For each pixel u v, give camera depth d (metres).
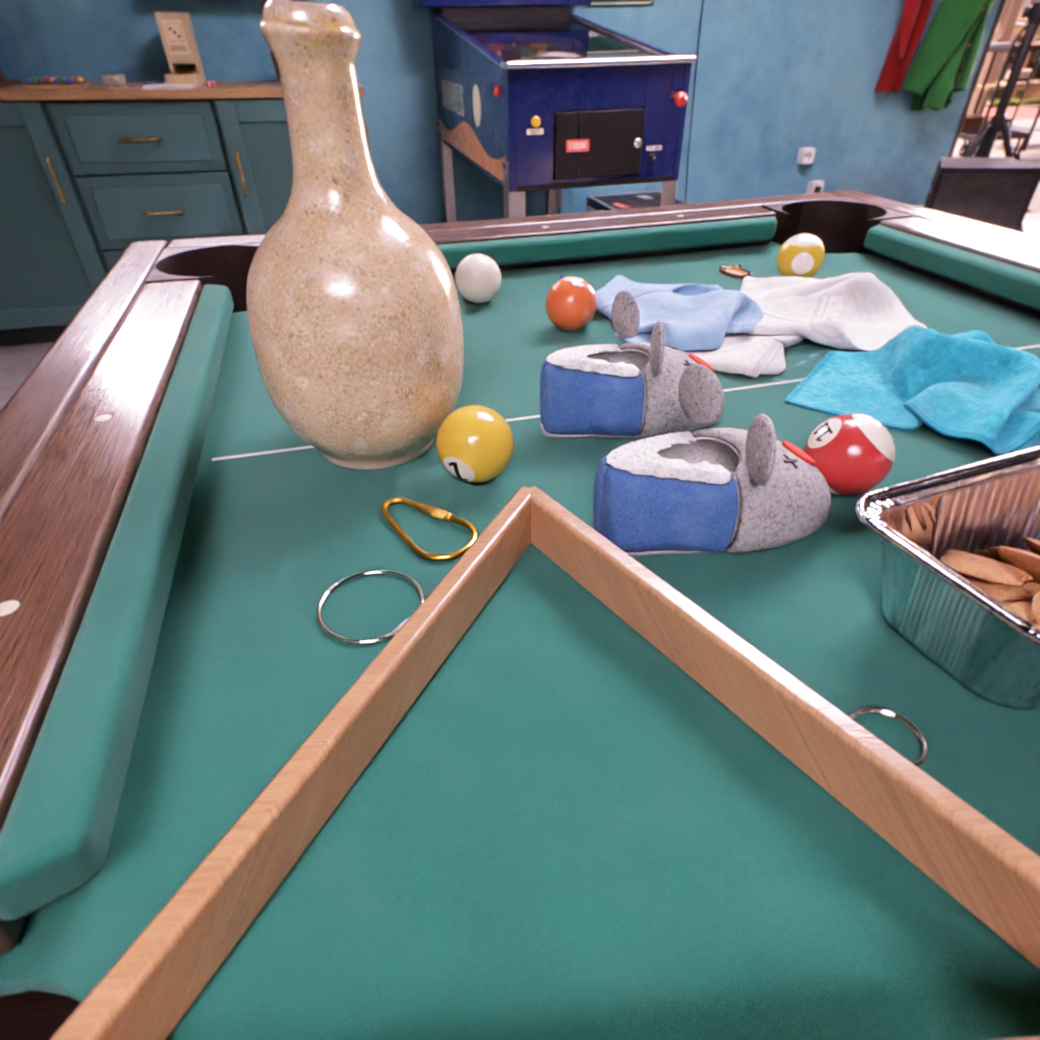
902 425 0.501
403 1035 0.203
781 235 0.925
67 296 2.676
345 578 0.368
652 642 0.324
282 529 0.410
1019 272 0.678
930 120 3.652
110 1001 0.182
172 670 0.320
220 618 0.348
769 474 0.327
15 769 0.236
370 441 0.430
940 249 0.755
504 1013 0.207
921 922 0.227
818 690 0.305
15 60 2.606
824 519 0.385
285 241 0.385
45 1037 0.242
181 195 2.579
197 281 0.691
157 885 0.240
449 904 0.233
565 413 0.478
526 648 0.328
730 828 0.253
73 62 2.647
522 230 0.855
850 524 0.406
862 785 0.246
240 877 0.214
